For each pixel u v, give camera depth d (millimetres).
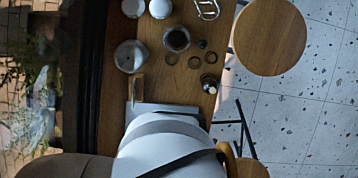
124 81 655
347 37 1767
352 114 1966
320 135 1992
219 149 153
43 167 103
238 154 1697
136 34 624
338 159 2090
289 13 946
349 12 1712
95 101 665
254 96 1842
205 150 138
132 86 566
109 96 664
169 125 162
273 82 1823
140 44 613
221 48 650
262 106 1870
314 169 2093
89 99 589
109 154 713
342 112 1949
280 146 1986
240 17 938
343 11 1707
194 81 669
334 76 1850
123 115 682
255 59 988
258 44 972
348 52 1802
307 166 2074
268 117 1900
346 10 1706
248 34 958
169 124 164
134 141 151
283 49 985
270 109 1882
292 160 2038
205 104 690
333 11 1703
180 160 123
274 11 940
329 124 1970
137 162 121
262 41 970
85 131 611
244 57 983
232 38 961
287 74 1813
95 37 549
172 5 611
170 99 679
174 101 681
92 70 570
